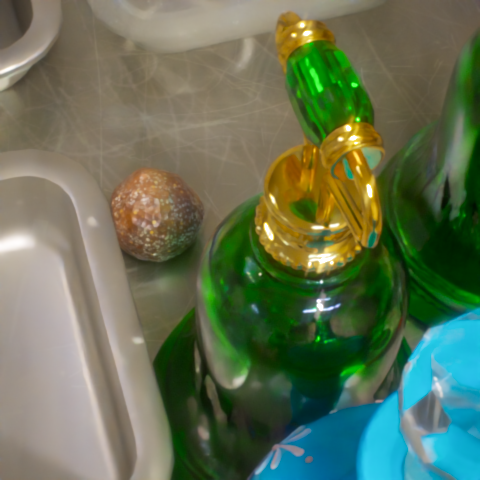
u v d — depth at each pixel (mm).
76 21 593
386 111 566
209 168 548
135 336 459
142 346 457
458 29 594
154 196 501
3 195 503
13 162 499
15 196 506
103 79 574
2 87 557
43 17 541
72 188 493
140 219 500
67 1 599
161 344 501
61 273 517
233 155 552
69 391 489
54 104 565
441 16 599
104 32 589
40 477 469
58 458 473
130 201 503
